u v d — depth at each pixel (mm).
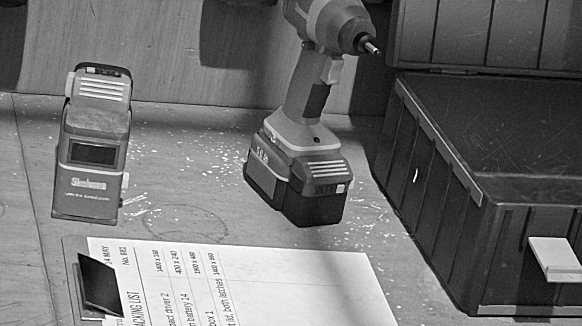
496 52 1965
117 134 1709
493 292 1712
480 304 1715
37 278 1638
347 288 1720
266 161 1855
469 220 1704
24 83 1994
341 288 1717
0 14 1947
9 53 1972
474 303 1713
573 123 2011
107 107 1755
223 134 2001
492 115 1975
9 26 1956
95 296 1594
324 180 1807
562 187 2019
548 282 1724
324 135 1840
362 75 2093
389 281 1758
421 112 1830
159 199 1827
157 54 2016
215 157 1943
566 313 1747
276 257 1750
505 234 1679
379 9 2055
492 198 1667
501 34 1961
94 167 1722
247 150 1974
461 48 1950
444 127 1966
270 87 2072
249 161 1886
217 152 1955
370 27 1741
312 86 1807
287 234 1809
